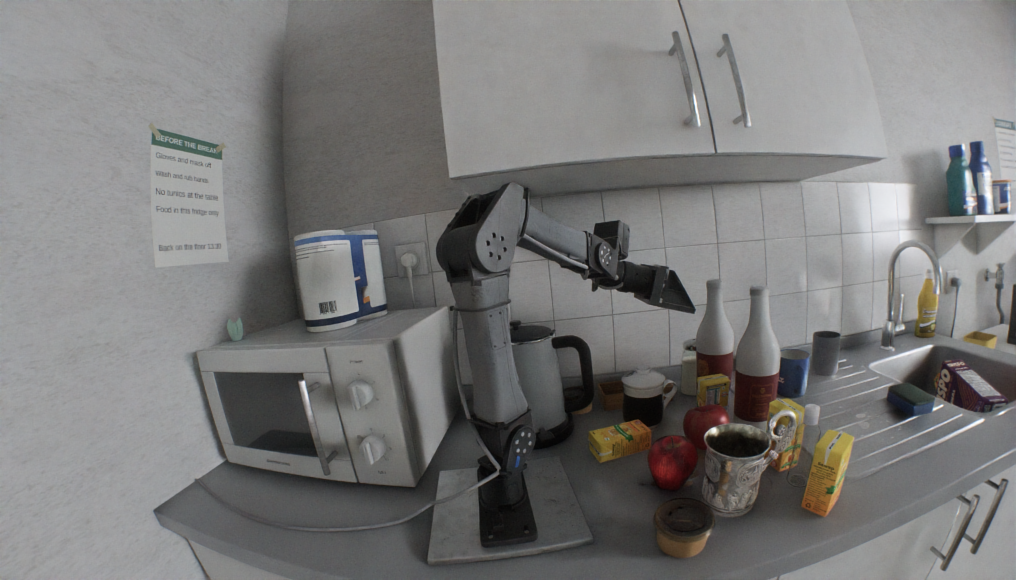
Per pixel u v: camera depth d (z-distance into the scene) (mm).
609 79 505
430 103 870
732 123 484
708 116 496
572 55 507
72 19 263
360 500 518
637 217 829
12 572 151
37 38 218
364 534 434
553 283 877
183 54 534
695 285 828
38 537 201
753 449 398
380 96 885
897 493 264
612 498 468
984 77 520
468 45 527
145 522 389
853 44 409
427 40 848
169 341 543
